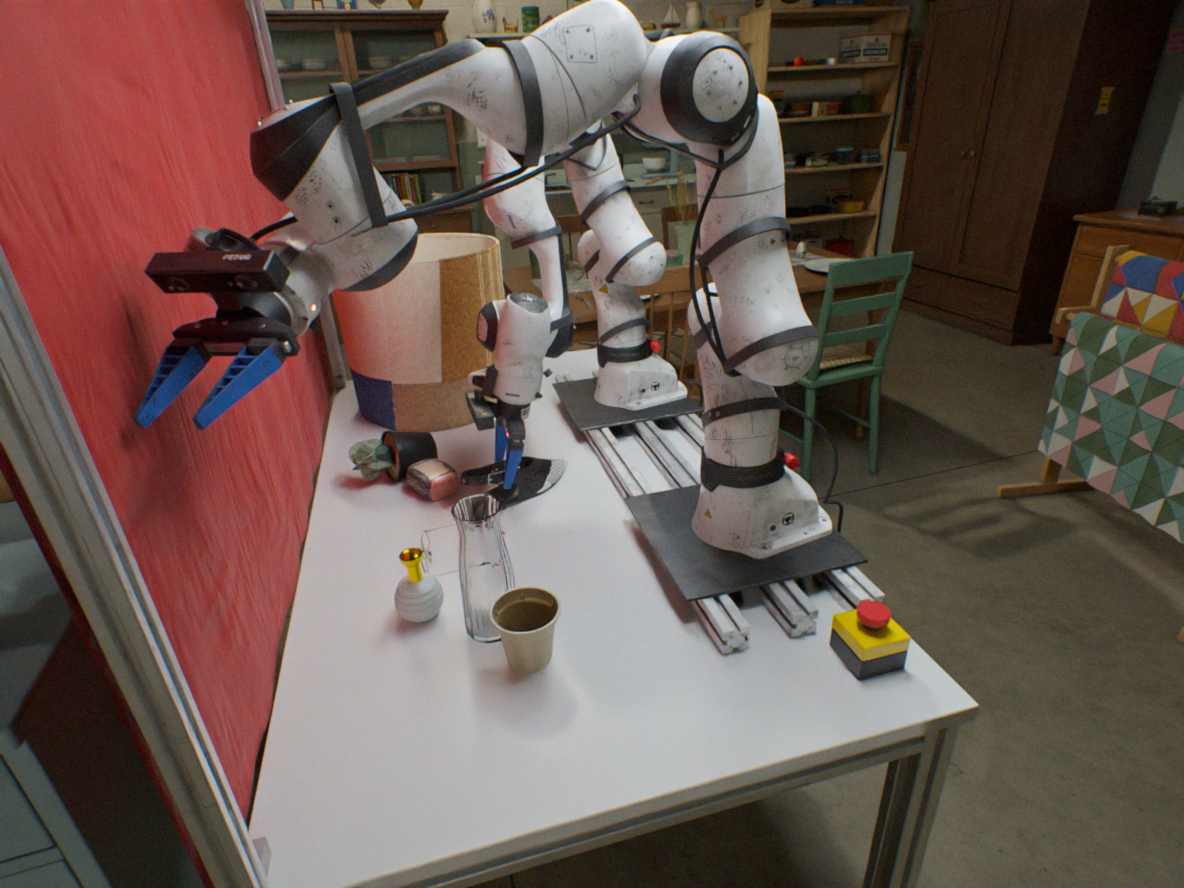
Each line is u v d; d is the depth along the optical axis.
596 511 1.253
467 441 1.548
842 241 5.764
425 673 0.908
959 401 3.371
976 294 4.197
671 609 1.000
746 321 0.863
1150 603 2.012
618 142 5.132
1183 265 1.953
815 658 0.900
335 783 0.764
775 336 0.839
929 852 1.383
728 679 0.874
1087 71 3.431
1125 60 3.472
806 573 0.990
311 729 0.833
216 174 1.038
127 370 0.618
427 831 0.708
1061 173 3.644
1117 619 1.958
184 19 0.999
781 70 4.857
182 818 0.574
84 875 0.698
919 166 4.440
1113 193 3.807
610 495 1.303
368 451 1.344
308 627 1.002
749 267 0.857
